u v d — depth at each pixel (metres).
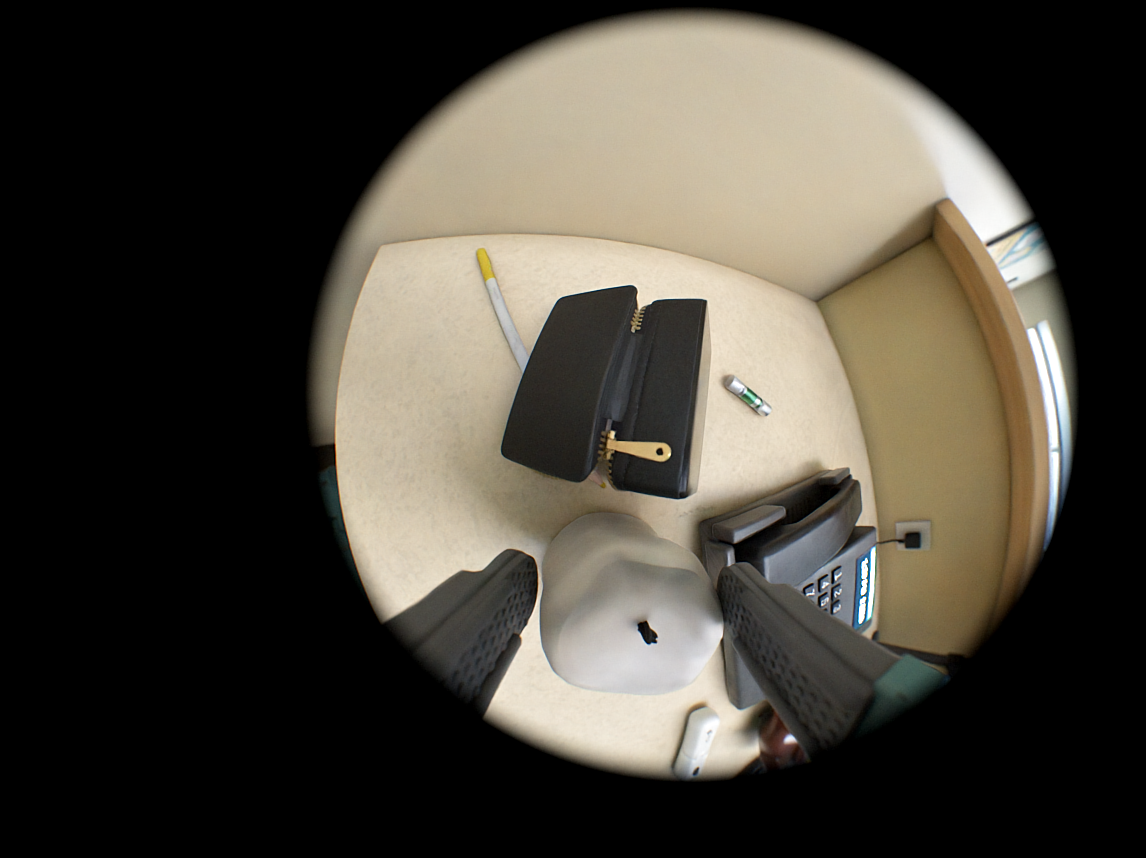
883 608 0.324
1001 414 0.170
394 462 0.054
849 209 0.184
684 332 0.104
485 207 0.091
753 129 0.095
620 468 0.084
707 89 0.064
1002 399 0.166
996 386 0.177
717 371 0.202
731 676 0.099
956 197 0.122
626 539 0.066
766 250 0.258
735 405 0.202
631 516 0.118
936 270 0.232
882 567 0.353
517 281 0.121
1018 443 0.125
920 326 0.286
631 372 0.099
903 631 0.256
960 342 0.226
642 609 0.056
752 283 0.296
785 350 0.287
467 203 0.079
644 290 0.183
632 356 0.102
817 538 0.124
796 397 0.268
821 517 0.135
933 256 0.228
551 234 0.147
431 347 0.079
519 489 0.095
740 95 0.068
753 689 0.091
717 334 0.217
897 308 0.316
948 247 0.179
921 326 0.284
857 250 0.274
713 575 0.113
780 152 0.116
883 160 0.107
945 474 0.261
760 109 0.078
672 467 0.082
